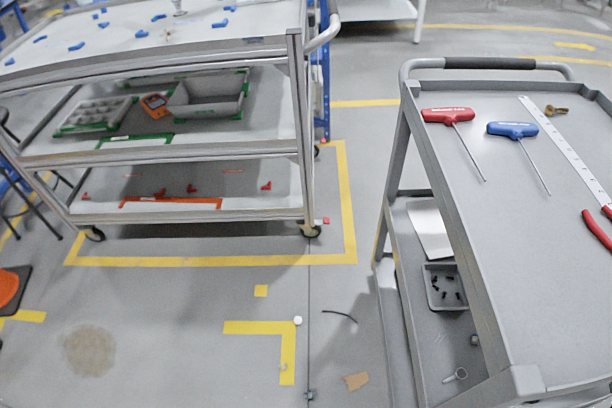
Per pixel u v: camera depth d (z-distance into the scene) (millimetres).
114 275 1397
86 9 1255
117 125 1151
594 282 345
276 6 991
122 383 1081
